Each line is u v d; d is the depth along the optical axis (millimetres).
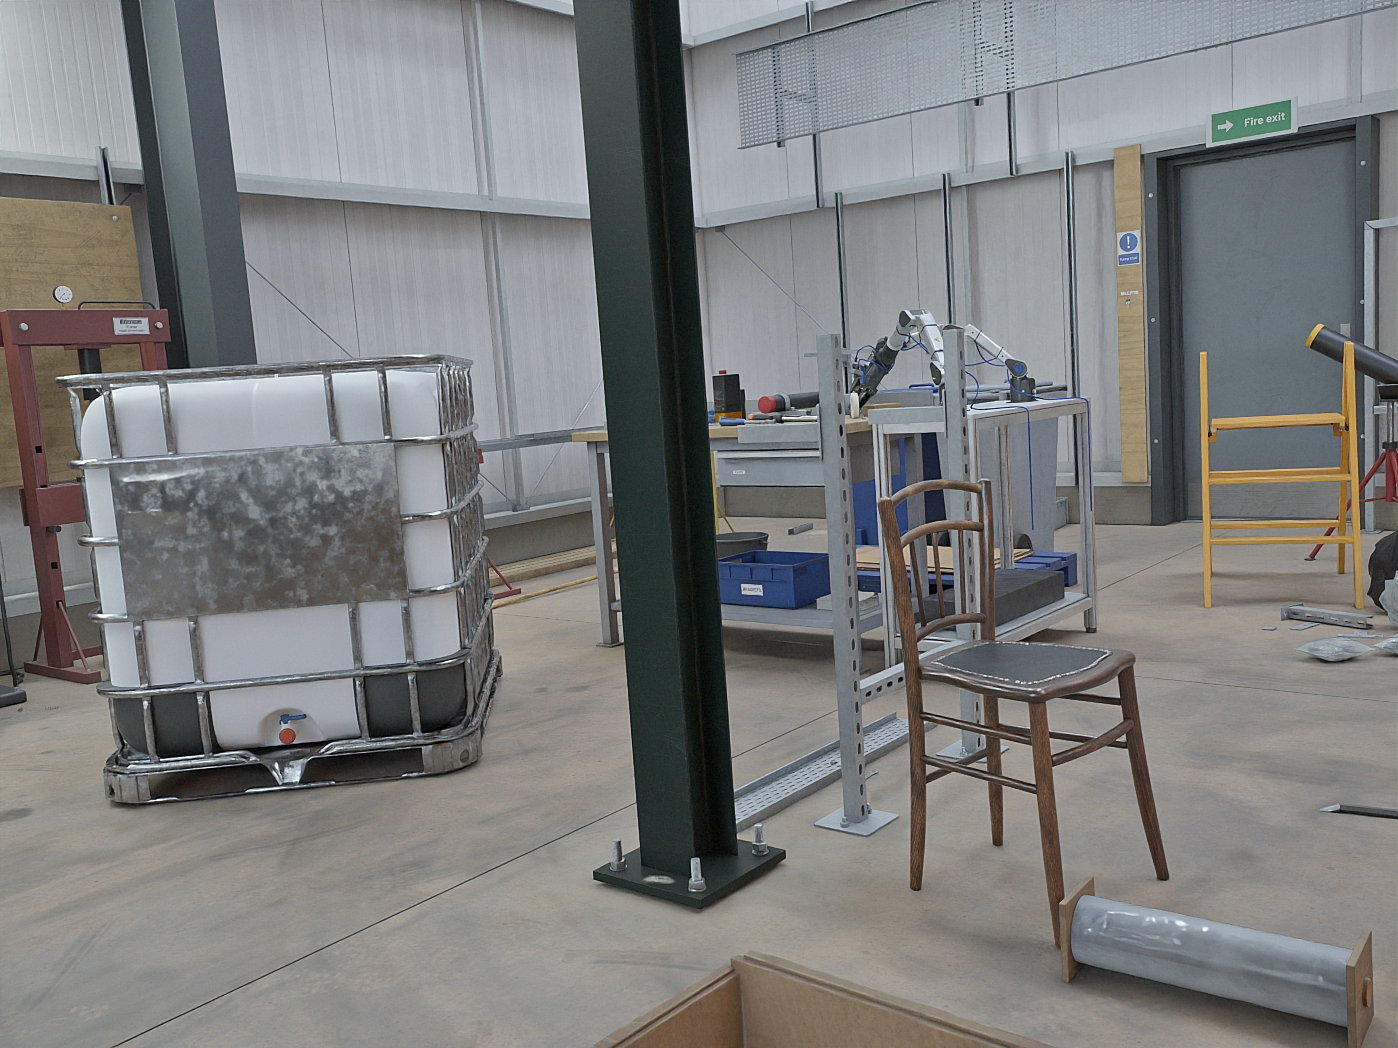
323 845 3097
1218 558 6211
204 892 2858
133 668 3487
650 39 2589
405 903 2709
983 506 2710
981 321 8173
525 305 8101
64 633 5287
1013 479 6106
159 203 5991
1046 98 7715
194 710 3508
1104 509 7629
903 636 2523
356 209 7096
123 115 6078
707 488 2664
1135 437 7430
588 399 8567
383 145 7231
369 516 3462
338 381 3502
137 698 3494
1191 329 7407
